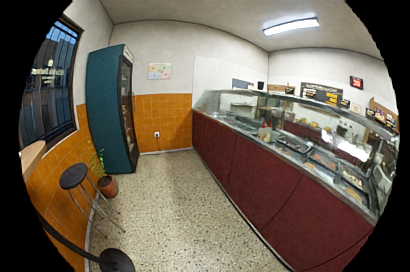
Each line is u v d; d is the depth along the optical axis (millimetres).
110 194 875
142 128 1864
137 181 1314
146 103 1746
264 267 361
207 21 1393
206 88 2116
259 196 710
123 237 515
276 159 583
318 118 1560
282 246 402
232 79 2263
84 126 802
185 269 400
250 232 767
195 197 1227
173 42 1506
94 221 481
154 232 699
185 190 1321
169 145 2219
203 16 1223
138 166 1638
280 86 2340
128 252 389
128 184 1213
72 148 538
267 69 2575
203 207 1092
